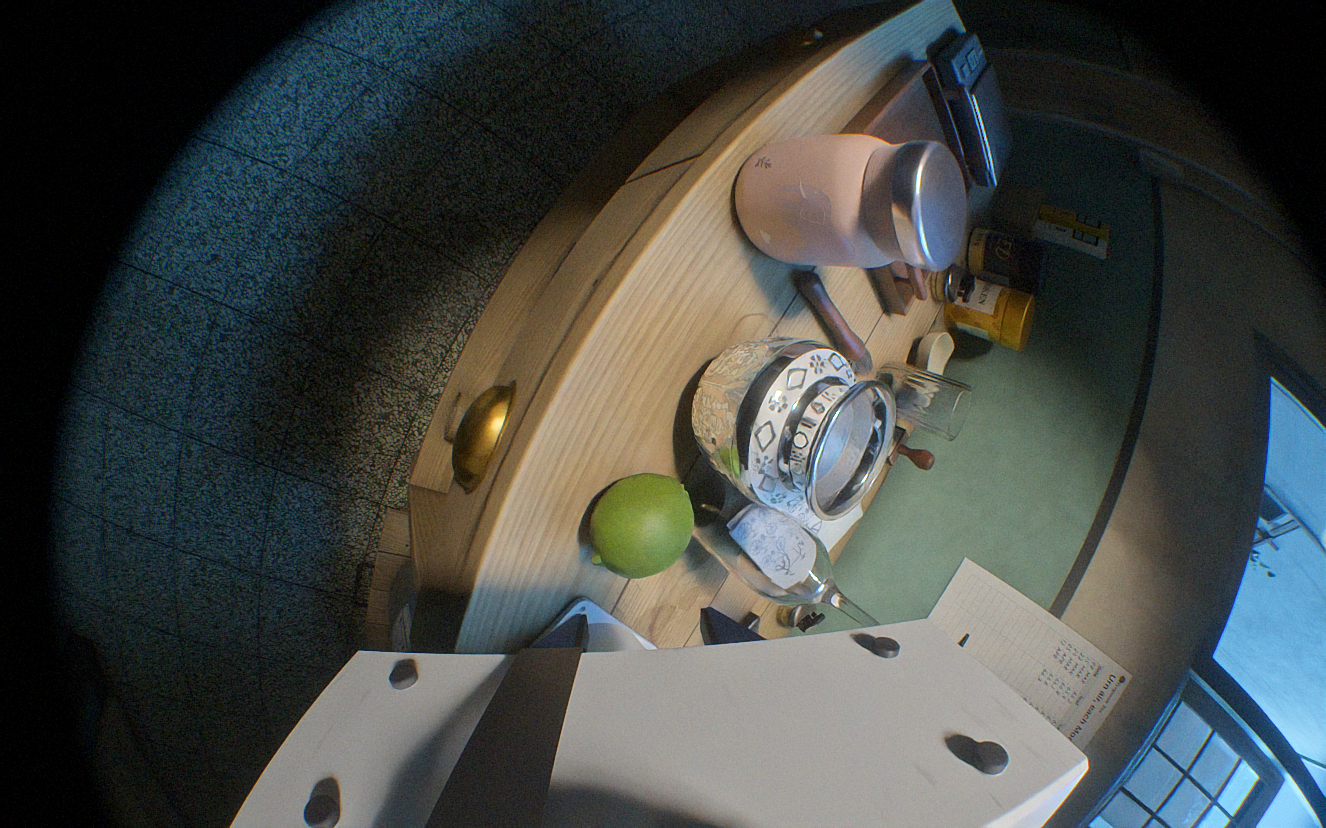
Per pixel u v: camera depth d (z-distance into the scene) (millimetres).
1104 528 346
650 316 201
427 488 697
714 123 204
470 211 535
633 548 215
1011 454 439
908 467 531
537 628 267
